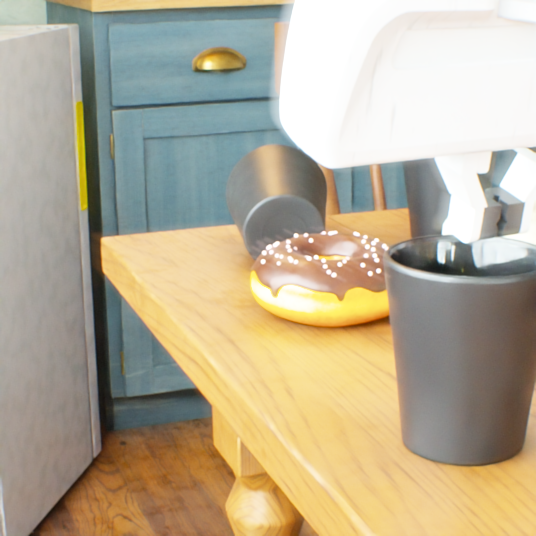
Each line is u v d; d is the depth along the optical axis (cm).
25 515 199.8
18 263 192.8
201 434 246.7
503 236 51.9
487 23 45.0
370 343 70.5
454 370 52.0
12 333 191.8
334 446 56.3
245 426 62.9
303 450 55.9
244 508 92.2
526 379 53.1
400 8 42.1
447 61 45.3
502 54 46.3
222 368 66.9
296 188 84.9
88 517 211.2
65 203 211.1
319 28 43.7
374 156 45.6
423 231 92.5
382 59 43.7
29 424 200.1
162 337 79.3
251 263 88.2
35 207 198.3
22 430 197.3
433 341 51.9
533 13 44.5
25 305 196.3
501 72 46.3
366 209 245.0
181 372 240.2
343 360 67.7
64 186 210.2
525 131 48.2
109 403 247.2
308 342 70.9
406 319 52.7
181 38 222.2
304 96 44.8
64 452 216.2
